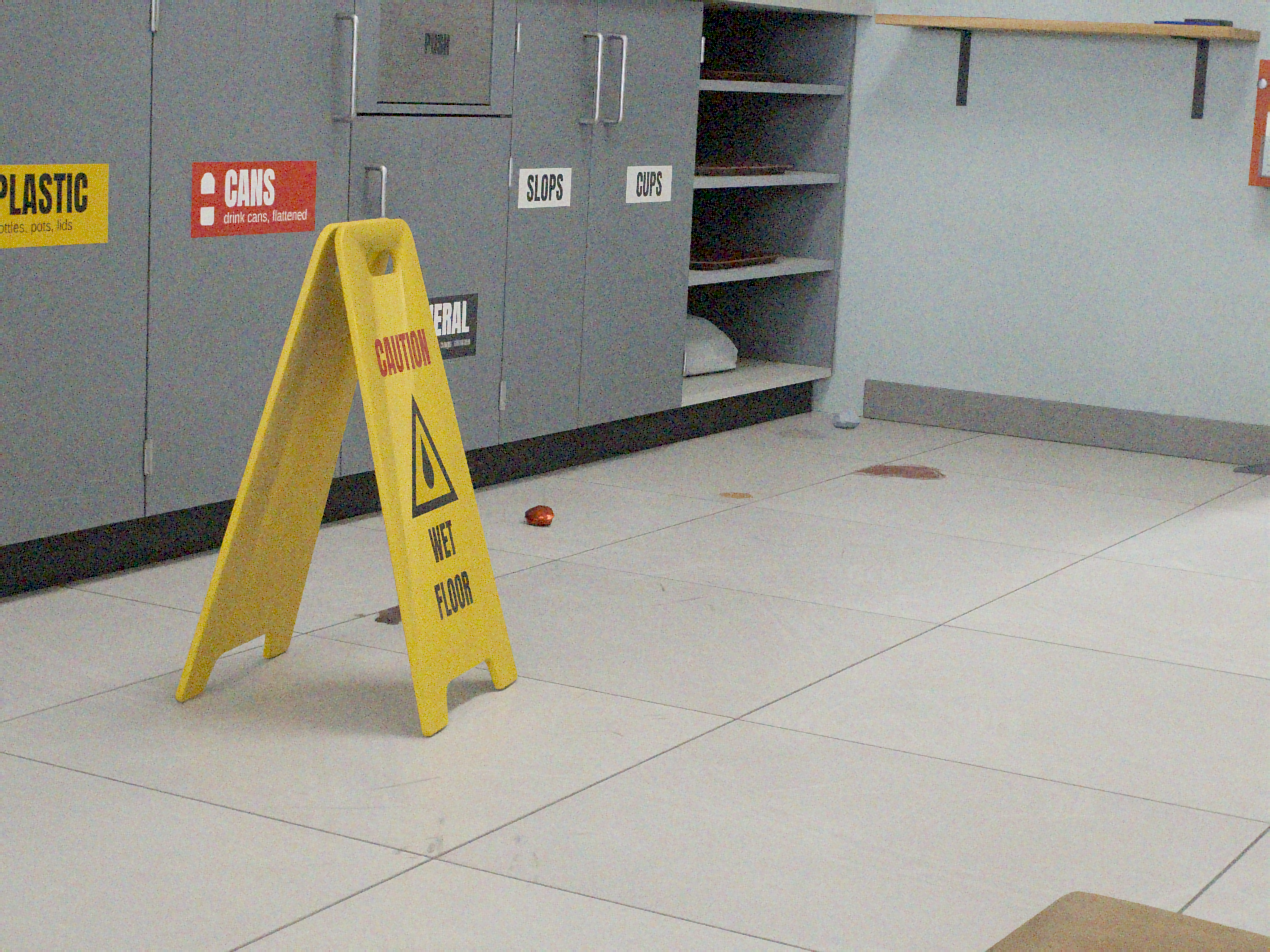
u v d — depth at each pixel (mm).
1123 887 2391
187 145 3491
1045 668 3278
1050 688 3170
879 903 2309
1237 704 3136
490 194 4211
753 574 3794
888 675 3196
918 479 4779
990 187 5397
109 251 3375
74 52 3263
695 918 2243
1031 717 3019
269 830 2433
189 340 3551
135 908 2194
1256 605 3753
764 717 2956
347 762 2679
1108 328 5301
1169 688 3202
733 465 4832
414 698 2960
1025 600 3703
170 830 2417
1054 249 5340
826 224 5565
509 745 2778
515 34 4220
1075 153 5290
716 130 5676
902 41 5458
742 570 3820
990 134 5381
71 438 3356
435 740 2783
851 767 2761
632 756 2759
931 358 5518
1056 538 4226
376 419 2786
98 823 2427
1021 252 5379
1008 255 5395
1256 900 2374
